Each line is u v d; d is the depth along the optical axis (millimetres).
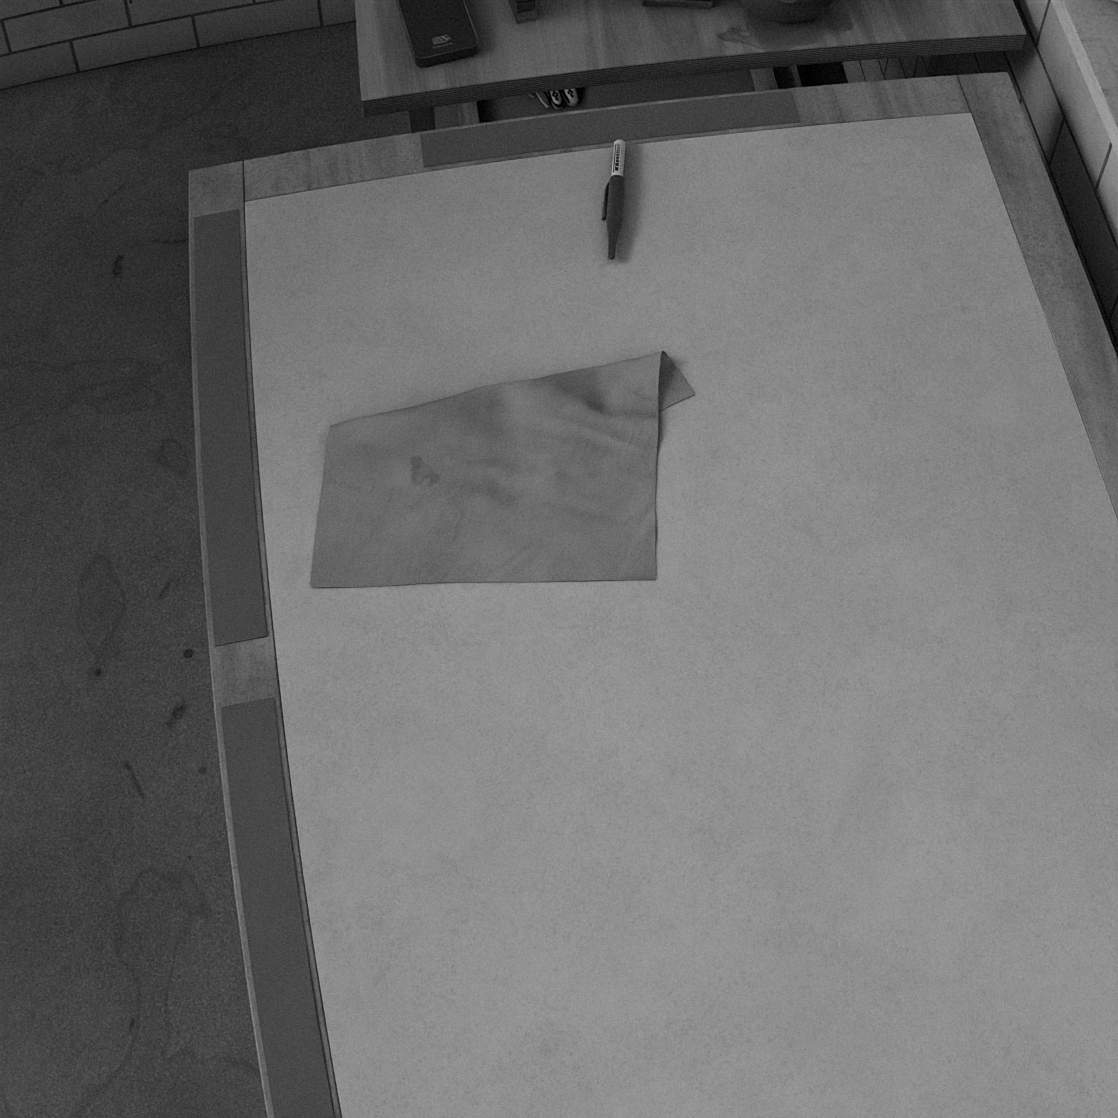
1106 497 1676
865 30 1899
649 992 1389
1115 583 1638
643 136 1743
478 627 1484
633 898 1417
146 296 2558
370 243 1623
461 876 1393
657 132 1749
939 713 1545
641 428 1593
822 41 1878
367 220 1633
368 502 1507
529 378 1597
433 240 1639
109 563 2366
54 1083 2059
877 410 1662
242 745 1392
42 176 2610
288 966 1328
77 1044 2088
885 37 1900
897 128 1818
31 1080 2053
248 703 1408
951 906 1474
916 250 1753
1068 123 1937
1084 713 1575
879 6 1920
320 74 2810
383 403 1553
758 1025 1397
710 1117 1358
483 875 1397
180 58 2768
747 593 1553
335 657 1444
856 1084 1395
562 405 1577
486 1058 1338
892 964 1442
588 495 1558
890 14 1918
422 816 1405
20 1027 2076
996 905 1483
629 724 1478
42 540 2355
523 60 1783
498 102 2543
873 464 1636
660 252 1687
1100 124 1851
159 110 2713
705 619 1534
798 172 1765
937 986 1443
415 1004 1342
